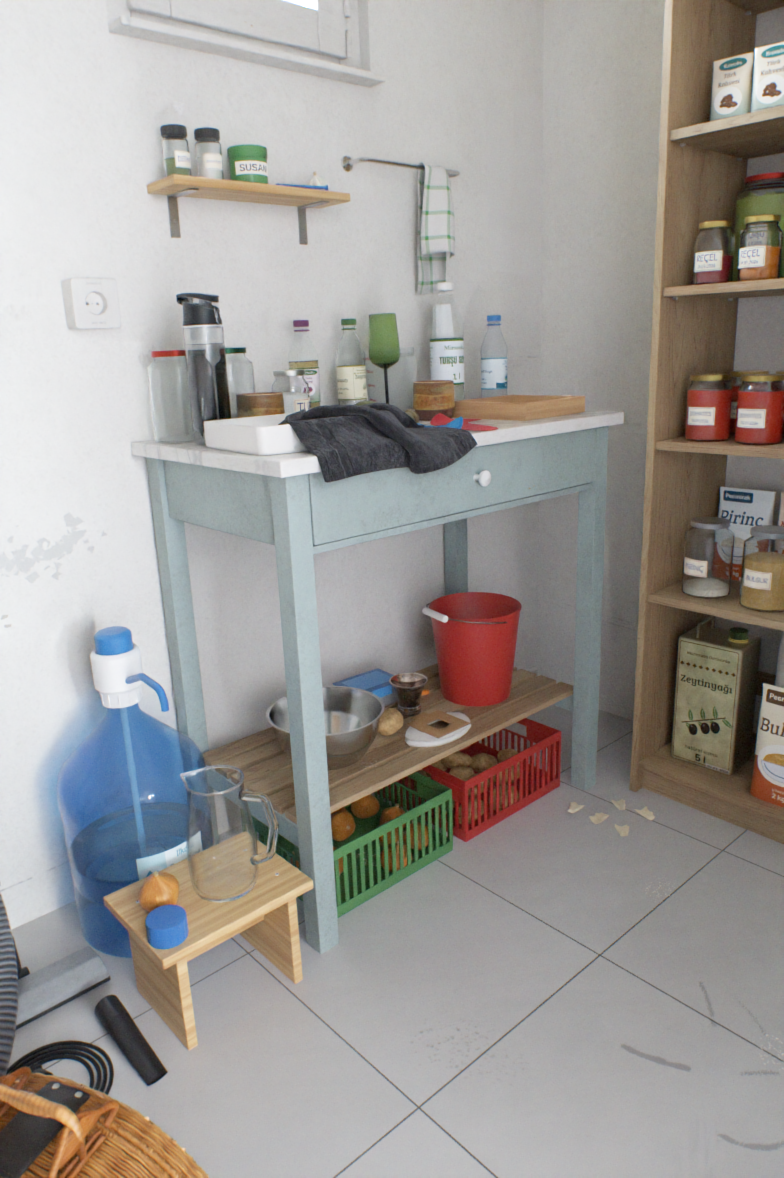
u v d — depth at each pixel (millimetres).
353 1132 1161
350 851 1593
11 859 1581
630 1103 1187
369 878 1646
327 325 1840
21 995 1377
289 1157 1128
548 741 1976
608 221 2100
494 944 1518
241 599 1823
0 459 1435
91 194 1453
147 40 1466
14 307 1404
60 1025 1369
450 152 1983
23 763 1563
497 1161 1110
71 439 1511
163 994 1338
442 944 1524
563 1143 1131
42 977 1420
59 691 1584
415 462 1371
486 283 2146
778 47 1496
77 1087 847
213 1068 1276
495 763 2119
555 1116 1172
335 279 1831
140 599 1662
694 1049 1273
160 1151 804
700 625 1891
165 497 1595
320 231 1782
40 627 1537
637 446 2179
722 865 1715
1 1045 1059
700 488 1940
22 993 1381
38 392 1457
